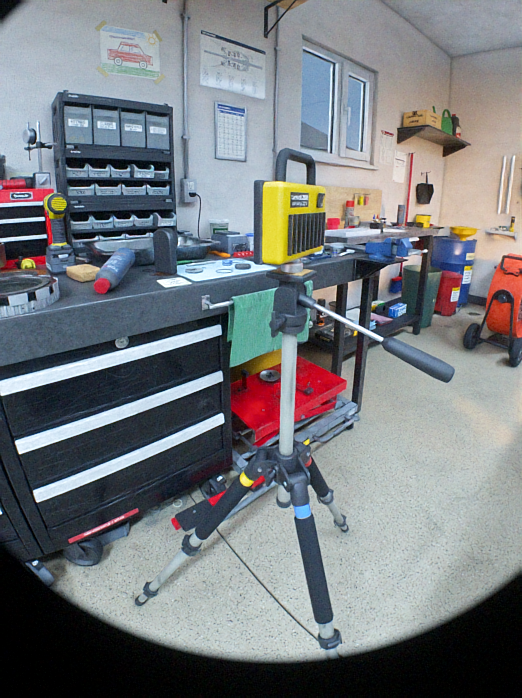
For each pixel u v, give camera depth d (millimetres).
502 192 3241
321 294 2619
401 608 790
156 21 1409
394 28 2586
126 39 1346
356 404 1603
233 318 945
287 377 536
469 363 2267
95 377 784
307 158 473
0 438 650
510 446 1437
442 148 3547
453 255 3395
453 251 3387
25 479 699
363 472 1332
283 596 847
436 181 3585
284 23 1872
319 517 1123
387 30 2529
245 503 1065
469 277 3473
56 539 765
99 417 785
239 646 691
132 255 894
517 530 997
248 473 594
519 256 2352
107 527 866
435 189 3603
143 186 1390
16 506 686
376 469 1347
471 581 839
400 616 764
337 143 2449
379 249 1286
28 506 707
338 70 2305
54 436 716
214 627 745
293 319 496
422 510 1135
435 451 1439
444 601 789
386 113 2723
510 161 3129
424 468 1342
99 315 721
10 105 1126
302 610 805
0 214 981
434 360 423
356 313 2740
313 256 1253
